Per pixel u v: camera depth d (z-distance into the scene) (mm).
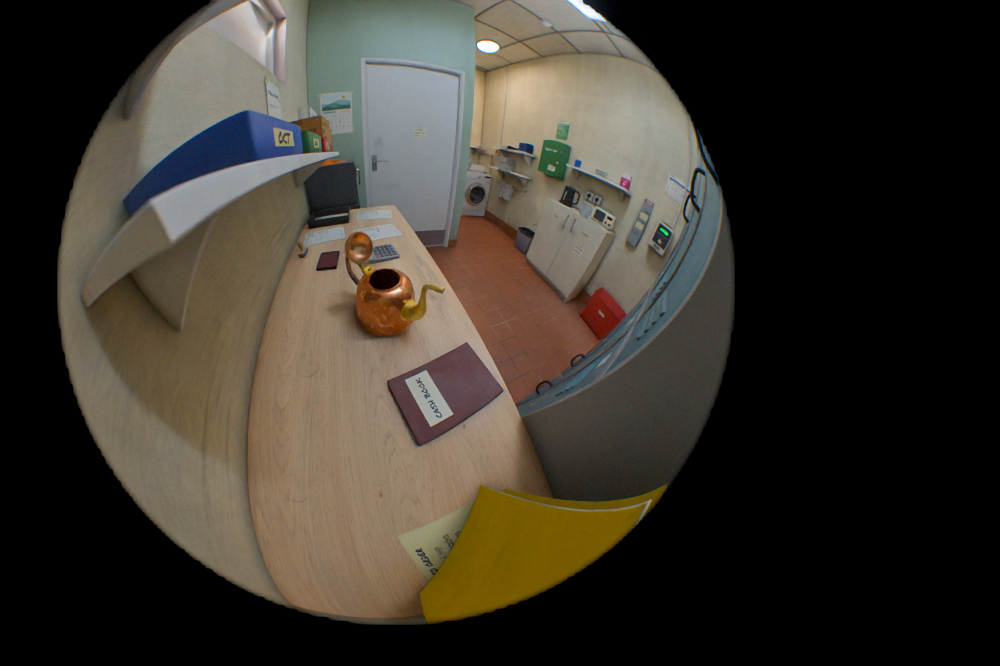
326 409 301
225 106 179
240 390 267
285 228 695
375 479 202
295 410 290
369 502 166
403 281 421
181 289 115
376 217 1010
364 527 125
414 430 265
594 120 620
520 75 1063
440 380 340
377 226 913
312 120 478
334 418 289
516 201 2264
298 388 328
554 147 1203
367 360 393
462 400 304
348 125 1098
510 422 264
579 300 1478
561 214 1297
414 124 1218
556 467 139
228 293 306
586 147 889
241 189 77
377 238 812
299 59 479
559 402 182
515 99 1411
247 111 70
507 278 1763
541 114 1197
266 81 292
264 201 494
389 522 136
